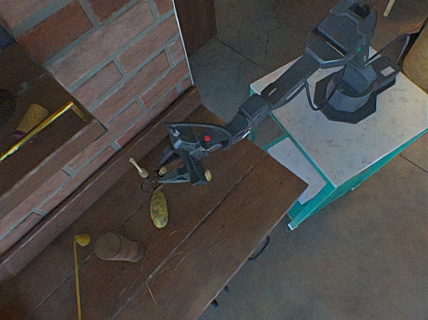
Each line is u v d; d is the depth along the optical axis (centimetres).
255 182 76.7
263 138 182.7
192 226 73.4
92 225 75.8
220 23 228.1
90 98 57.8
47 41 44.5
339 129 88.3
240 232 71.7
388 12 212.8
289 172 77.1
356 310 140.0
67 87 52.2
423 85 184.8
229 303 146.0
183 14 183.7
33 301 69.3
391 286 142.9
